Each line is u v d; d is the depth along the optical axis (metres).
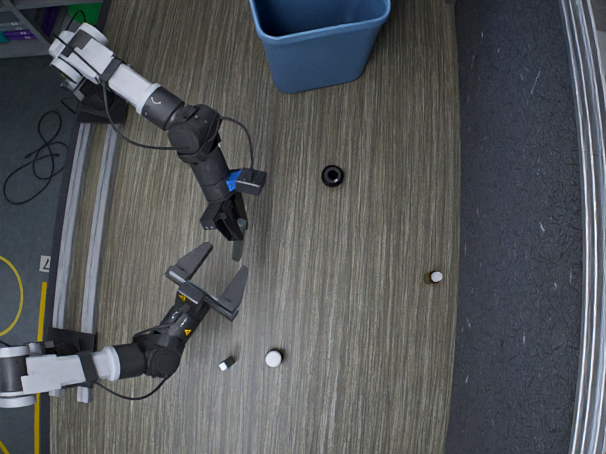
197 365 1.042
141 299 1.066
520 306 0.722
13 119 2.024
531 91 0.718
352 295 1.065
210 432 1.017
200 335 1.053
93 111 1.098
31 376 0.616
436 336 1.049
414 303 1.061
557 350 0.583
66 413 1.022
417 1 1.185
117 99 1.106
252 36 1.169
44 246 1.926
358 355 1.044
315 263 1.077
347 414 1.023
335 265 1.076
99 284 1.061
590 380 0.449
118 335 1.053
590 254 0.489
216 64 1.157
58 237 1.093
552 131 0.644
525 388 0.663
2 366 0.602
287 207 1.098
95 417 1.021
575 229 0.568
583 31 0.522
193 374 1.039
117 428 1.017
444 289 1.066
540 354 0.631
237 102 1.140
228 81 1.149
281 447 1.011
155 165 1.116
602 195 0.488
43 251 1.922
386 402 1.026
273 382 1.035
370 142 1.121
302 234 1.088
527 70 0.732
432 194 1.101
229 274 1.074
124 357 0.722
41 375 0.628
